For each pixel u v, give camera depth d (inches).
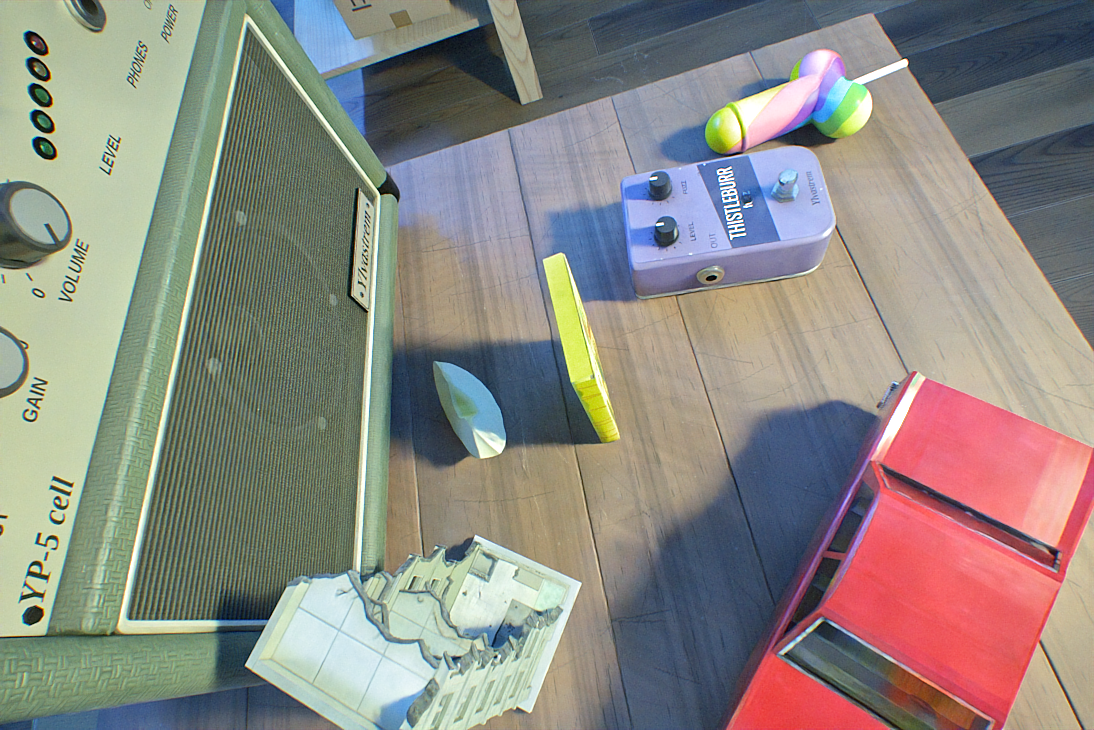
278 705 12.96
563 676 11.92
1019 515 9.50
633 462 13.29
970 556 8.76
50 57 7.59
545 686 11.92
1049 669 10.26
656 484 12.99
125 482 7.18
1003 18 51.57
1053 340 12.31
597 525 12.93
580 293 15.32
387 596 10.07
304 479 11.08
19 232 6.28
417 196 17.94
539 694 11.89
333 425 12.36
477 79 63.62
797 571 10.68
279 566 10.01
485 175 17.65
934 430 10.30
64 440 6.99
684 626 11.78
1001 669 8.15
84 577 6.67
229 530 9.03
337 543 11.82
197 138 9.41
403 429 14.93
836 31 16.79
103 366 7.64
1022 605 8.38
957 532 8.95
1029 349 12.35
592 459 13.53
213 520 8.74
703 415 13.35
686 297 14.59
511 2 50.82
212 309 9.41
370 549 12.55
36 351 6.83
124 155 8.49
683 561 12.25
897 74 15.76
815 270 14.11
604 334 14.70
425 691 6.99
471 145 18.26
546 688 11.90
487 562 12.96
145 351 7.83
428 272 16.70
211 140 9.67
